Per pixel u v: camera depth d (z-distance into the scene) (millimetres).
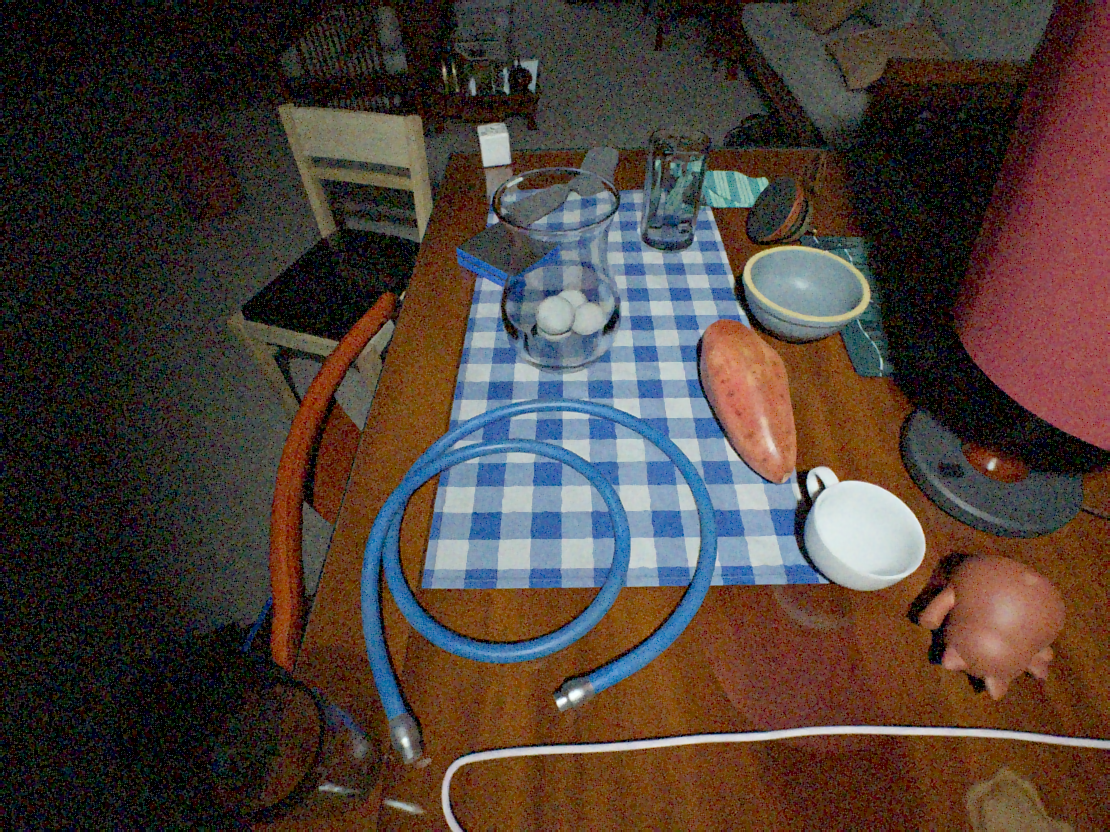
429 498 549
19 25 3710
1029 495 503
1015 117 1637
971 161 1882
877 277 752
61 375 1849
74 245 2398
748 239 832
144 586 1347
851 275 656
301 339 1299
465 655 434
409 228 2384
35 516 1483
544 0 4862
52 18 3980
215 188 2414
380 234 1497
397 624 468
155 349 1922
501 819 378
